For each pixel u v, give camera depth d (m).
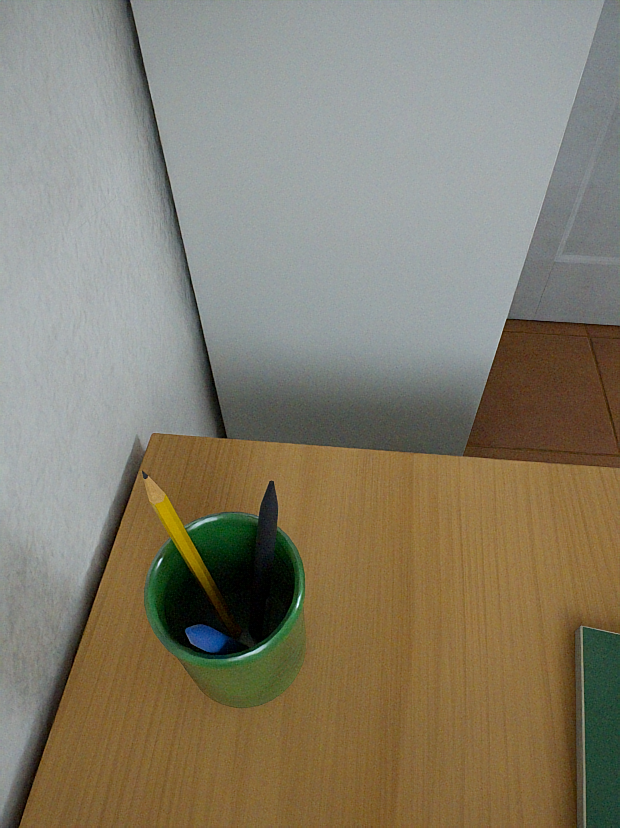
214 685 0.302
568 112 0.395
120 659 0.360
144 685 0.350
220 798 0.313
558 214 1.353
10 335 0.294
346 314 0.563
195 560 0.297
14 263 0.293
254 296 0.558
